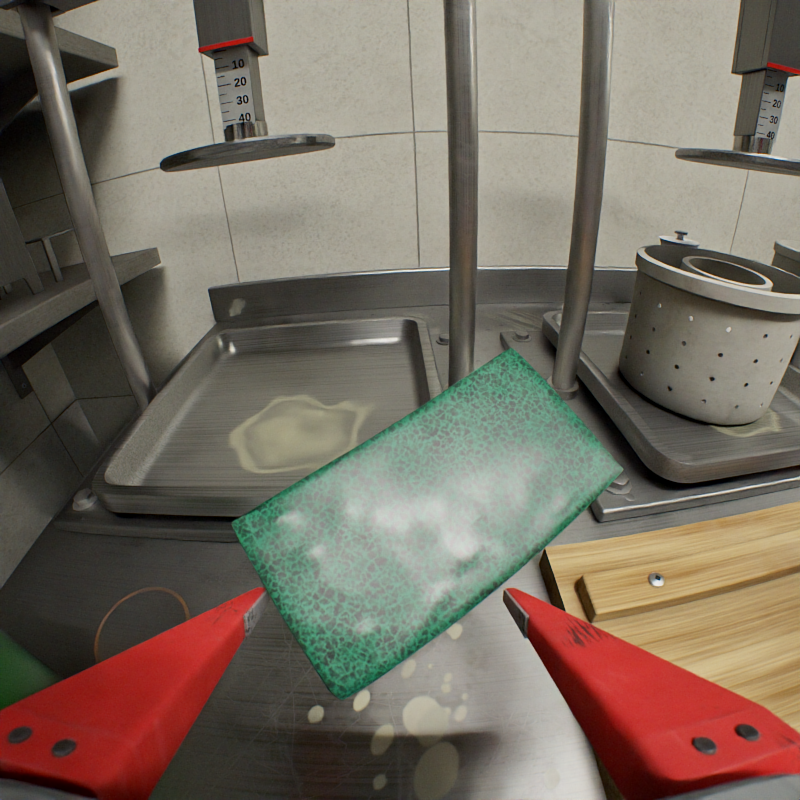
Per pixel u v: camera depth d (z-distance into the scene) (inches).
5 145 17.70
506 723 5.89
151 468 11.67
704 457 9.13
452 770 5.29
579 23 15.82
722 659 5.56
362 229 22.34
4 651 4.48
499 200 21.41
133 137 18.56
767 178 19.46
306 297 23.66
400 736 5.85
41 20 7.03
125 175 19.70
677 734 2.21
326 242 22.71
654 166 19.81
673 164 19.64
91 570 8.85
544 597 8.06
